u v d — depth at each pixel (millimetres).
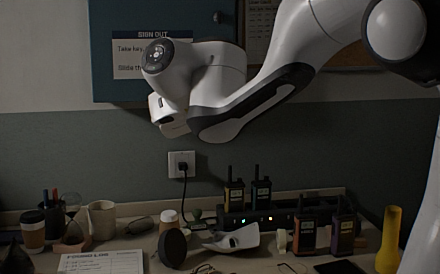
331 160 1774
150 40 1443
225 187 1549
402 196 1871
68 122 1556
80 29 1496
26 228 1385
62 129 1557
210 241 1499
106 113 1573
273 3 1580
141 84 1469
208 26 1468
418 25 551
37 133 1545
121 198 1651
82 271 1305
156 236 1526
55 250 1420
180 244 1368
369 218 1865
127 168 1630
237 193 1545
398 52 571
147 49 913
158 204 1665
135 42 1436
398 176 1846
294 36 732
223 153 1685
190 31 1460
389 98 1760
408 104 1781
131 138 1608
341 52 1668
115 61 1438
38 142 1552
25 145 1546
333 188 1787
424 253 616
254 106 811
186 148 1654
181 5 1437
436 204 622
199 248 1457
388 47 576
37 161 1566
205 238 1517
